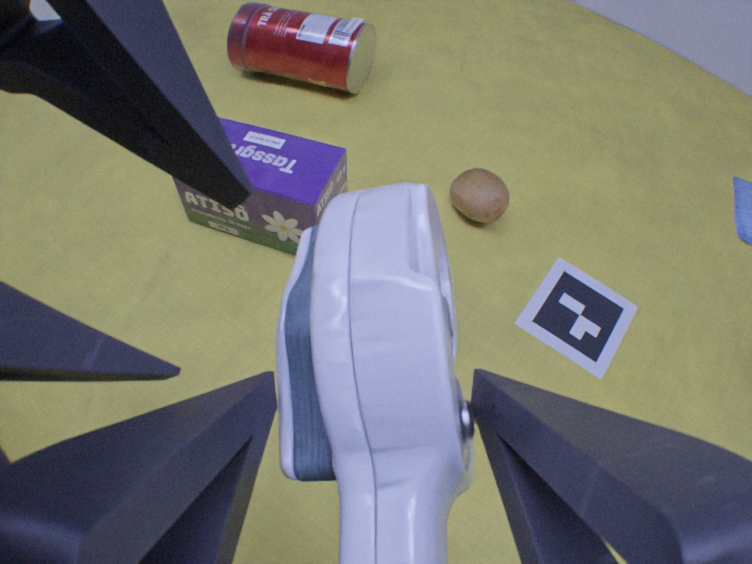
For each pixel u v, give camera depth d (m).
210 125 0.097
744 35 0.587
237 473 0.094
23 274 0.431
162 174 0.501
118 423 0.075
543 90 0.594
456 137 0.539
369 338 0.093
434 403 0.090
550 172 0.518
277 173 0.398
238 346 0.404
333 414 0.094
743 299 0.443
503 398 0.097
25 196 0.484
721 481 0.051
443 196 0.494
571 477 0.068
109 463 0.060
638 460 0.061
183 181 0.110
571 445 0.069
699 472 0.054
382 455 0.095
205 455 0.076
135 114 0.099
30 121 0.552
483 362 0.404
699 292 0.446
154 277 0.435
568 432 0.074
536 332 0.419
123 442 0.067
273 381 0.116
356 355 0.093
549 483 0.076
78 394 0.374
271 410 0.115
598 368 0.403
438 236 0.136
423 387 0.090
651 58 0.662
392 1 0.697
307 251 0.143
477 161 0.521
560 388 0.393
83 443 0.065
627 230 0.482
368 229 0.103
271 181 0.393
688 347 0.414
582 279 0.448
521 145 0.538
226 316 0.418
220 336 0.408
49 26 0.097
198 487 0.073
